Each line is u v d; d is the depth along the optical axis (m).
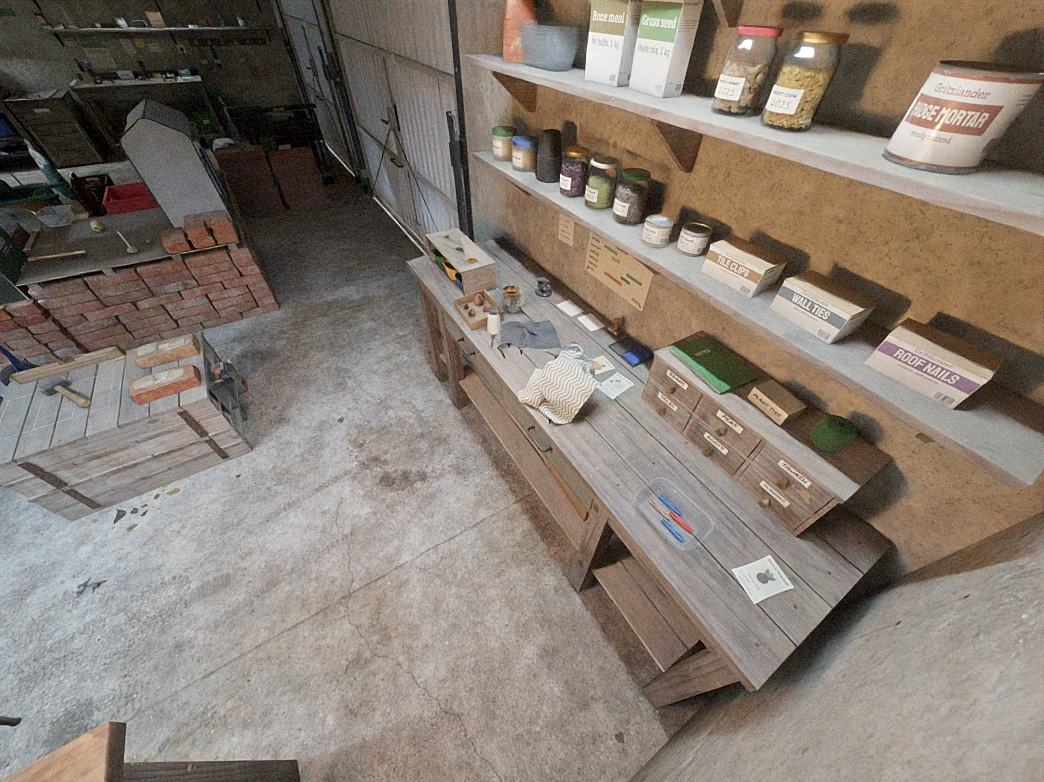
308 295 3.181
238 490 1.963
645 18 0.915
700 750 1.017
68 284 2.302
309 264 3.525
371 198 4.617
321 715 1.372
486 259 1.726
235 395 2.256
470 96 1.955
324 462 2.088
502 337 1.560
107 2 4.801
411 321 2.971
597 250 1.574
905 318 0.826
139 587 1.643
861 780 0.486
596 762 1.305
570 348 1.364
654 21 0.898
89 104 4.894
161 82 5.099
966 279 0.728
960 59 0.641
